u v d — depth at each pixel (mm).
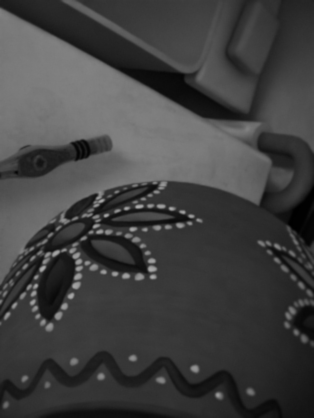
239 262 119
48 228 155
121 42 593
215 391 93
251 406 92
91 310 109
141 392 92
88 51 691
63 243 136
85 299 112
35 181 422
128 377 95
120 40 586
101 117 447
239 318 105
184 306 106
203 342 99
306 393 100
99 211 144
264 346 102
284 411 94
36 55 405
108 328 104
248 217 140
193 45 651
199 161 517
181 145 501
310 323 121
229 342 100
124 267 116
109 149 437
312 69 665
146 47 586
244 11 652
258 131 636
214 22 638
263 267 120
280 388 97
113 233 130
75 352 102
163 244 122
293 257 132
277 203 589
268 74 725
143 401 91
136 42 578
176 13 692
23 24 396
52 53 413
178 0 697
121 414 88
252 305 109
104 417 88
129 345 100
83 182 447
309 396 100
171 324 102
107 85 445
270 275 119
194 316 104
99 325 105
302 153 580
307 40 684
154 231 127
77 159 422
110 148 437
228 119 763
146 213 136
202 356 97
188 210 136
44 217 432
